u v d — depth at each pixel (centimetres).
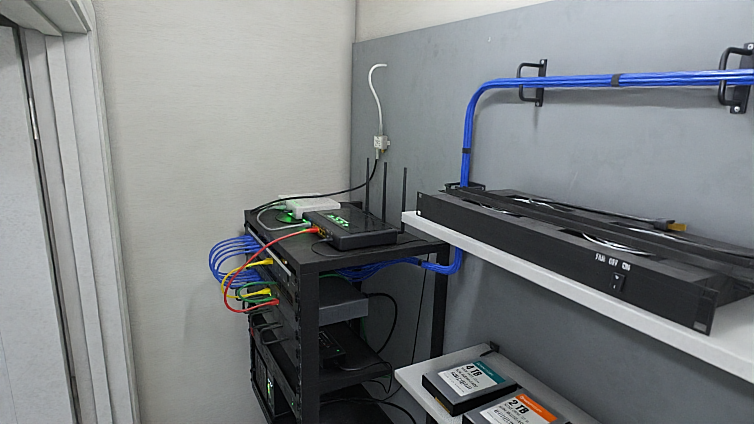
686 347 41.2
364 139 145.7
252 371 143.6
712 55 58.2
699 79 56.6
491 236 64.4
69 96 106.2
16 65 98.0
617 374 74.1
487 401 80.9
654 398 69.0
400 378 89.1
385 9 130.9
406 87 121.5
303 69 143.2
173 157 130.3
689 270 45.5
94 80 109.5
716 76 55.4
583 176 76.4
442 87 107.8
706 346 39.7
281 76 140.3
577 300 51.1
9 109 99.2
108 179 115.6
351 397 112.1
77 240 113.6
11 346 109.8
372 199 144.6
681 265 47.0
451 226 72.4
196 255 139.7
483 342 103.0
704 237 58.4
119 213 126.7
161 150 128.3
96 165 112.9
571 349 81.8
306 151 149.8
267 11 134.0
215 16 127.5
